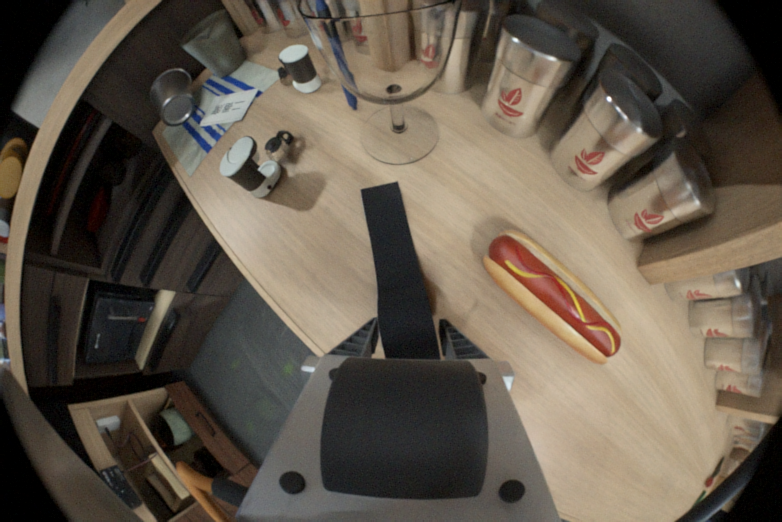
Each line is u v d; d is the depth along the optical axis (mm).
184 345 764
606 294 185
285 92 254
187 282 635
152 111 273
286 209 225
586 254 193
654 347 168
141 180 350
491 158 215
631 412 160
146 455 455
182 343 747
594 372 175
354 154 228
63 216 191
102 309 391
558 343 184
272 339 933
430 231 209
